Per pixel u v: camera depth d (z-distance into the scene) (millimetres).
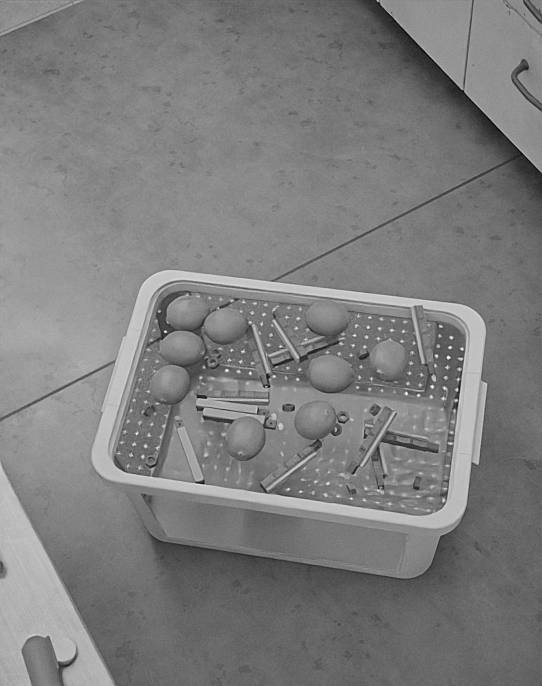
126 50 2682
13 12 2768
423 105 2540
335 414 1832
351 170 2458
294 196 2431
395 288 2295
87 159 2517
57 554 2046
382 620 1950
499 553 1999
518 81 2132
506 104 2284
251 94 2588
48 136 2558
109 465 1828
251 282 1992
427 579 1982
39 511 2091
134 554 2037
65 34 2721
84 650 1076
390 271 2317
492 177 2425
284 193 2436
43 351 2268
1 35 2730
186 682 1916
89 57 2677
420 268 2317
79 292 2336
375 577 1989
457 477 1782
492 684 1885
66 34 2720
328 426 1820
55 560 2040
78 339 2277
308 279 2319
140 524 2066
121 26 2724
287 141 2510
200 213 2422
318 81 2596
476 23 2243
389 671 1905
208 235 2391
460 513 1750
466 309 1938
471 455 1799
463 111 2524
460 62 2366
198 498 1814
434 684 1890
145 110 2582
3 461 2148
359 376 1923
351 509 1764
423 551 1874
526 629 1928
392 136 2500
